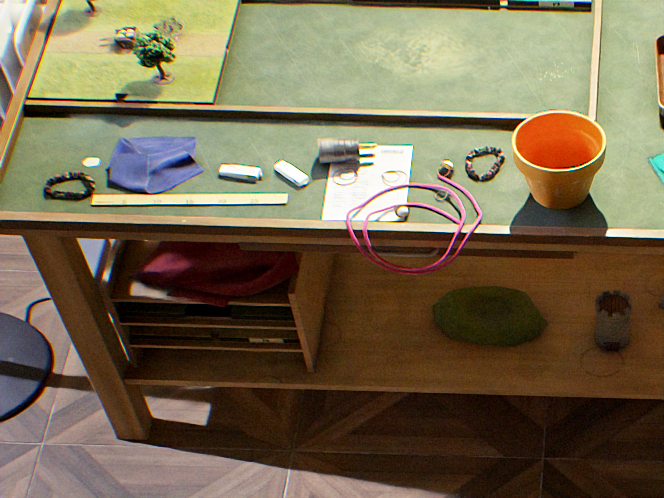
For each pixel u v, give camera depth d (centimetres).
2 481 319.4
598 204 264.5
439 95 279.0
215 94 276.4
